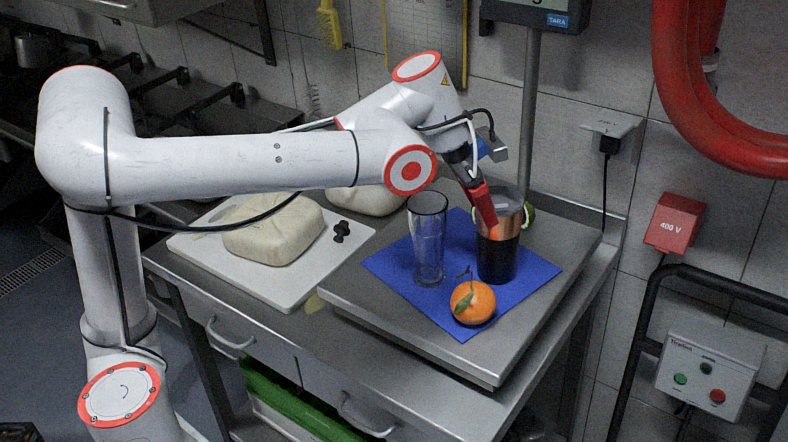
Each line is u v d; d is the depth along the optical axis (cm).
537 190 145.4
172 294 154.6
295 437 180.1
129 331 98.2
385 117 90.6
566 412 172.1
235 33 185.6
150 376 94.0
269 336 127.2
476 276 121.4
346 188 150.3
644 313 138.7
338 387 126.8
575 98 130.3
